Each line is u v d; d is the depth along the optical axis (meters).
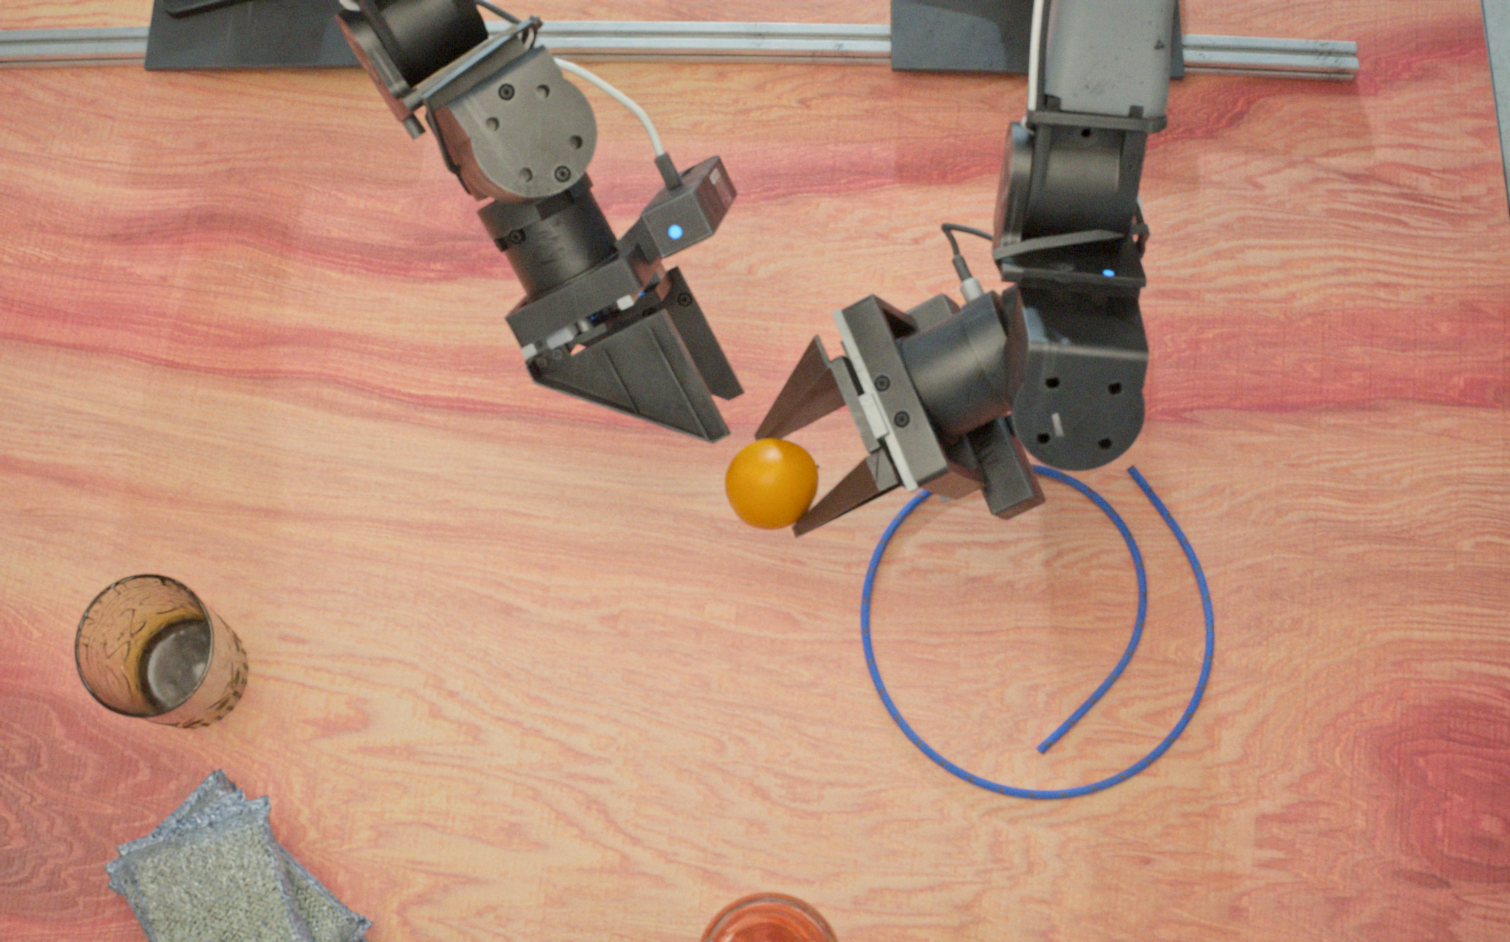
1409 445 1.104
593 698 1.064
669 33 1.154
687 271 1.132
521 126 0.846
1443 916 1.030
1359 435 1.106
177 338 1.120
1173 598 1.079
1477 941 1.026
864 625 1.069
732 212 1.142
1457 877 1.036
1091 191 0.831
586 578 1.082
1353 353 1.119
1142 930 1.029
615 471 1.099
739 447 1.103
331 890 1.034
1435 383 1.114
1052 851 1.041
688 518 1.091
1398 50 1.174
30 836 1.041
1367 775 1.052
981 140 1.155
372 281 1.130
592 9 1.179
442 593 1.079
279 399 1.110
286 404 1.109
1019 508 0.973
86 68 1.169
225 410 1.108
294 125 1.158
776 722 1.060
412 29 0.887
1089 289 0.852
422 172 1.149
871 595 1.080
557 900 1.034
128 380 1.113
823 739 1.058
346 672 1.067
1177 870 1.038
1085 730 1.059
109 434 1.104
